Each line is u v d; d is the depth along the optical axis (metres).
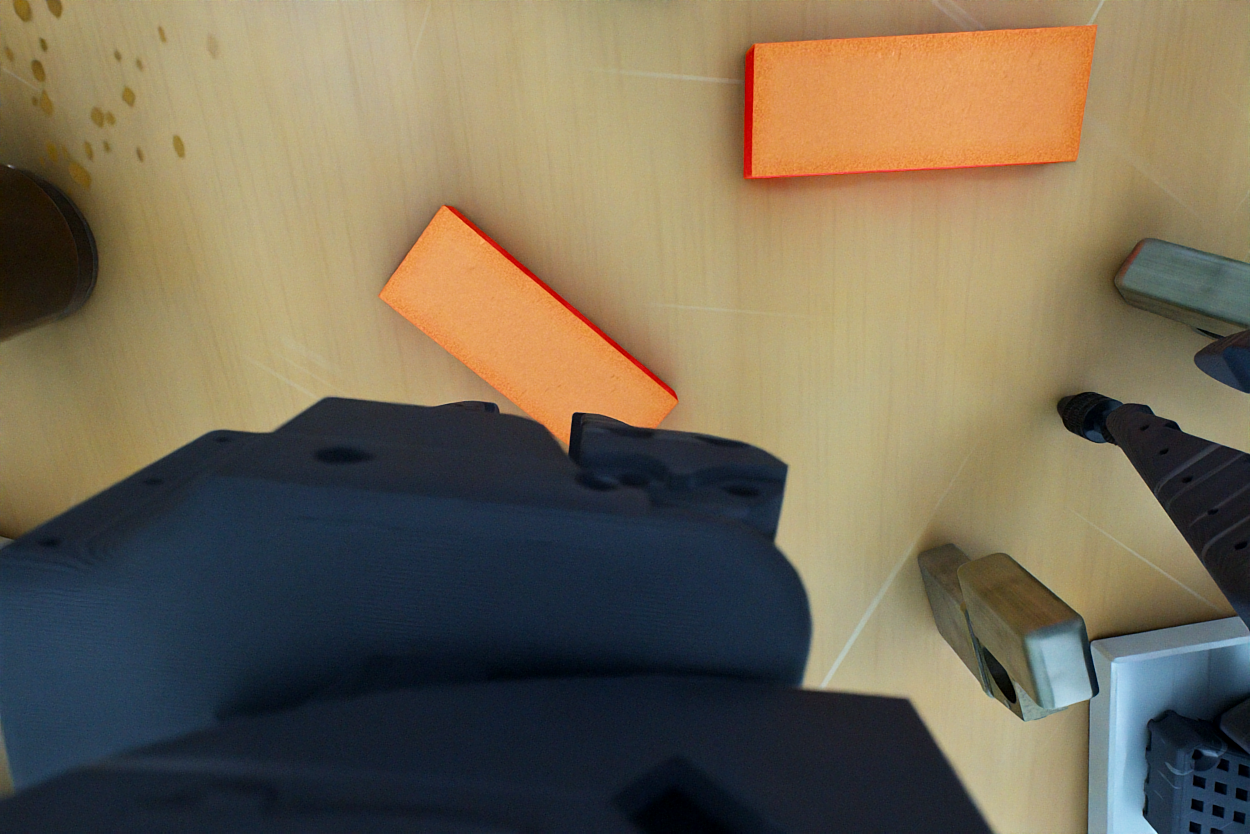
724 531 0.051
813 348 0.232
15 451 0.243
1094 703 0.271
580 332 0.218
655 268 0.224
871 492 0.248
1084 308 0.228
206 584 0.050
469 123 0.211
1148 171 0.215
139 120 0.210
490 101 0.209
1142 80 0.207
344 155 0.213
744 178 0.214
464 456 0.058
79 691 0.053
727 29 0.203
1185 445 0.123
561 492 0.053
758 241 0.221
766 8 0.201
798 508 0.250
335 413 0.065
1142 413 0.138
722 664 0.052
